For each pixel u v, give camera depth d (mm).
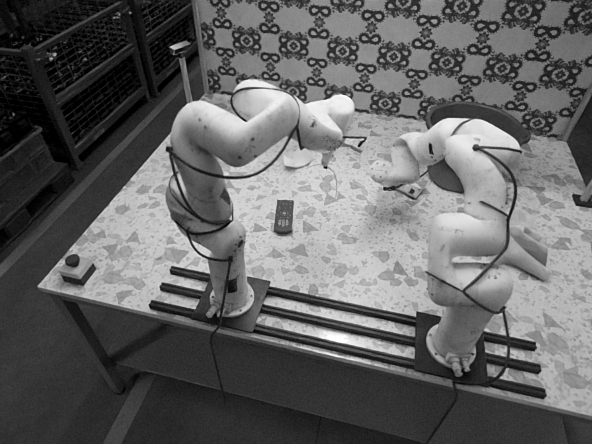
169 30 3836
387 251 1366
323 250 1365
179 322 1176
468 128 1010
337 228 1442
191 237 1002
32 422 1676
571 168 1720
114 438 1635
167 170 1672
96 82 3038
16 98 2693
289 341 1121
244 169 1684
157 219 1462
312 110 1045
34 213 2545
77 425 1670
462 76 1804
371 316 1178
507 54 1703
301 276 1284
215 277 1058
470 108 1629
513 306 1214
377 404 1521
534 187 1624
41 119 2780
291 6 1781
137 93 3448
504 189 866
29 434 1643
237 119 760
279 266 1313
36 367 1846
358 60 1867
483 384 932
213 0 1844
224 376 1590
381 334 1118
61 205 2633
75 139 2953
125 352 1657
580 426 1694
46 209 2605
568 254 1367
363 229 1440
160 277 1274
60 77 2622
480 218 868
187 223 992
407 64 1826
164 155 1748
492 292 859
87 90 2952
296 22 1821
